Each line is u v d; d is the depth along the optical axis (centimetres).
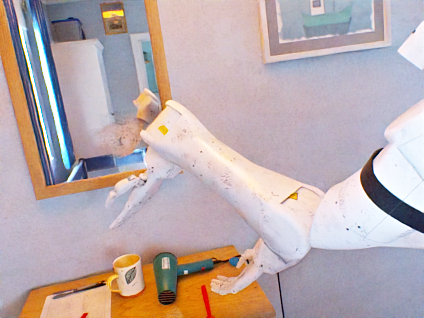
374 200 41.9
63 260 131.8
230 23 128.4
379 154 42.6
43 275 131.4
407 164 37.5
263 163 140.4
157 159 78.9
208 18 126.6
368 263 158.5
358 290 160.1
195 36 126.8
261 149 139.2
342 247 49.3
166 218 136.7
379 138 148.5
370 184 42.2
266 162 140.6
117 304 113.4
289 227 53.4
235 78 132.3
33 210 126.6
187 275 124.3
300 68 136.5
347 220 45.7
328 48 135.7
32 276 130.7
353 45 137.0
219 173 62.3
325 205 49.1
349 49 136.6
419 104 40.0
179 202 136.6
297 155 142.6
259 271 89.2
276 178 59.9
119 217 84.2
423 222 39.4
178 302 110.3
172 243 138.9
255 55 132.2
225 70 131.0
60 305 117.0
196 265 122.9
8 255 127.7
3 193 123.6
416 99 148.6
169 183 134.5
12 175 123.2
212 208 139.6
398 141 37.4
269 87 135.4
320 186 147.1
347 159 147.3
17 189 124.3
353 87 142.1
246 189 58.7
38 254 129.7
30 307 118.3
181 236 139.2
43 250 129.8
